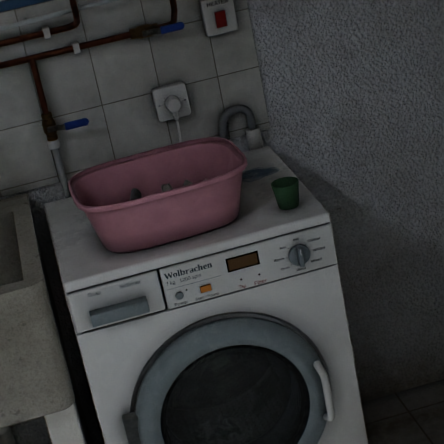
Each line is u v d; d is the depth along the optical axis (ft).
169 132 9.909
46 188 9.886
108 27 9.492
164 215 8.325
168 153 9.144
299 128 10.193
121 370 8.522
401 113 10.351
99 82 9.632
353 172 10.449
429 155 10.553
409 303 11.040
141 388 8.526
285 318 8.664
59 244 8.868
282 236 8.418
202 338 8.421
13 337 8.110
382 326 11.066
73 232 9.039
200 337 8.422
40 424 10.642
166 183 9.180
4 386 8.229
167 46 9.650
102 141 9.810
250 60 9.843
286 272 8.513
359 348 11.094
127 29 9.530
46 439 10.710
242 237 8.353
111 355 8.463
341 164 10.398
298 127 10.188
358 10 9.938
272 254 8.438
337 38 9.984
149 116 9.823
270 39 9.860
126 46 9.577
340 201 10.520
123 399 8.608
